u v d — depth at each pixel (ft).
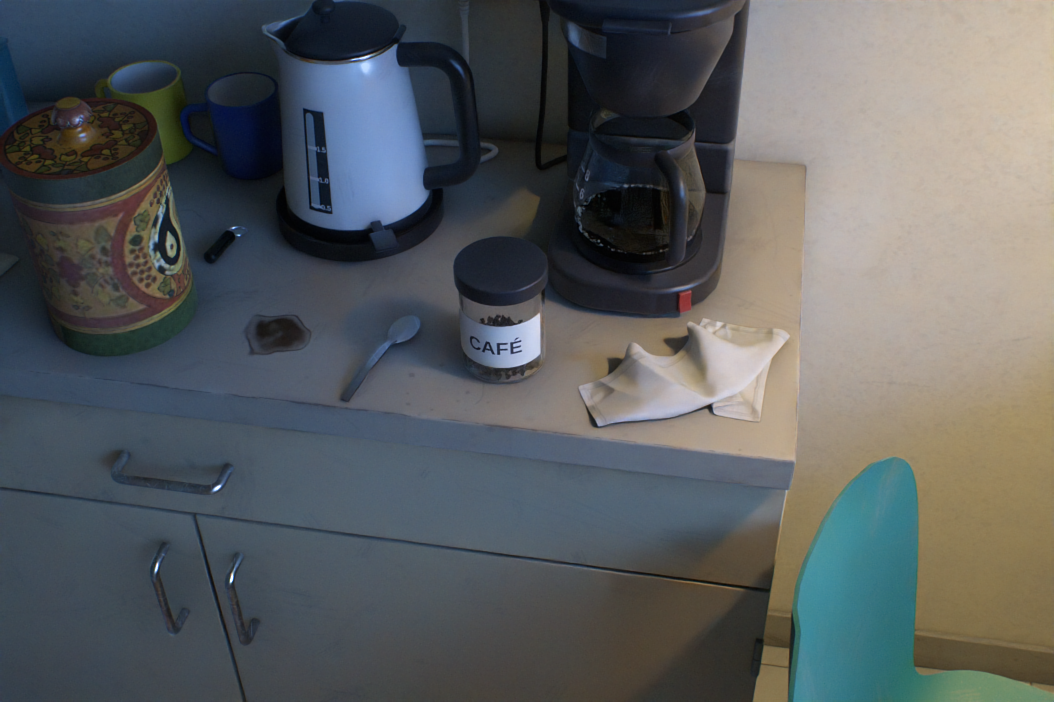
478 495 3.990
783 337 3.923
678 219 3.750
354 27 4.022
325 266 4.293
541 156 4.806
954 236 4.863
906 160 4.695
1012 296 4.988
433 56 4.032
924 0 4.299
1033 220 4.757
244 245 4.393
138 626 4.813
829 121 4.651
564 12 3.481
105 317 3.852
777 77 4.578
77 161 3.604
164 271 3.882
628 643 4.330
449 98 4.883
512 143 4.881
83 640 4.946
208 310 4.120
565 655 4.438
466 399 3.775
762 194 4.586
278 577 4.455
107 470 4.249
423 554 4.226
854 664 4.099
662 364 3.852
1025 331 5.082
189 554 4.464
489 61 4.750
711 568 4.008
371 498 4.093
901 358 5.282
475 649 4.513
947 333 5.158
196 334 4.027
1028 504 5.671
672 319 4.048
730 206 4.530
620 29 3.394
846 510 3.840
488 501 3.999
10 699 5.343
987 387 5.296
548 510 3.975
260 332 4.027
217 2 4.802
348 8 4.131
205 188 4.673
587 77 3.687
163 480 4.057
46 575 4.709
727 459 3.602
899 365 5.307
